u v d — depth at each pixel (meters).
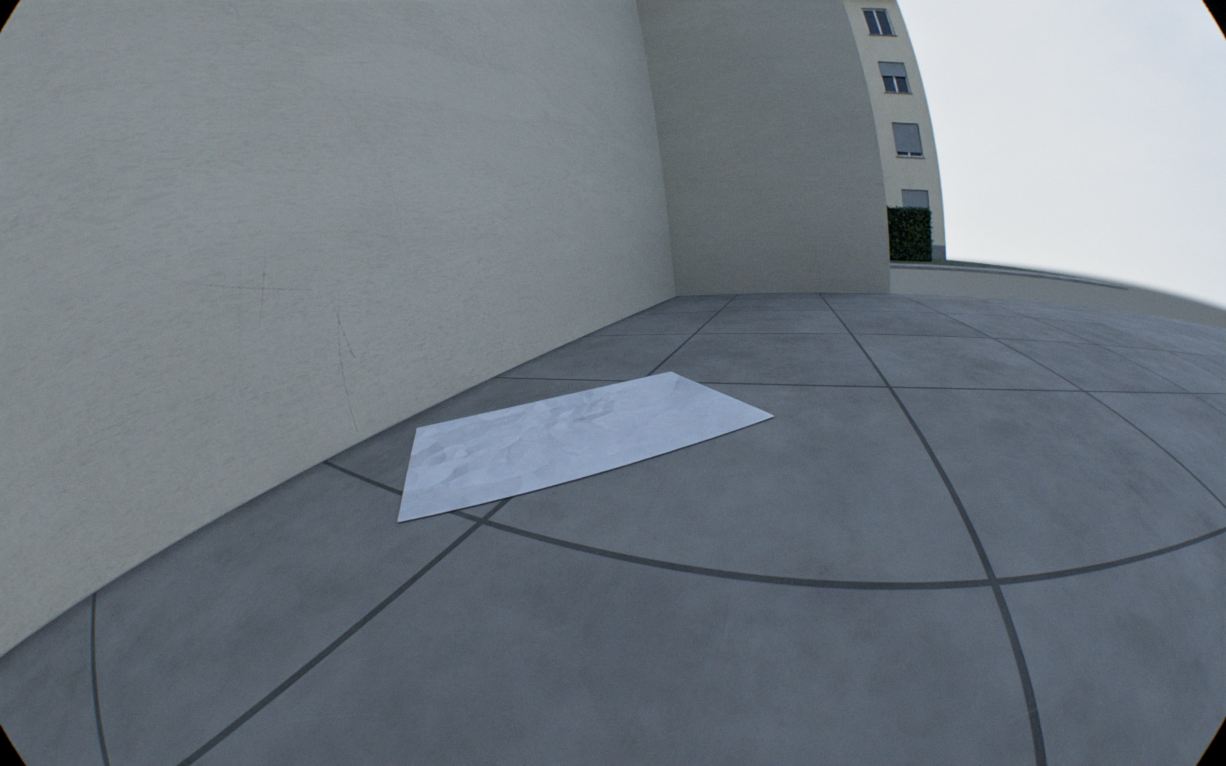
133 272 0.203
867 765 0.089
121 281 0.190
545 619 0.213
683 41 1.544
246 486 0.351
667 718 0.141
